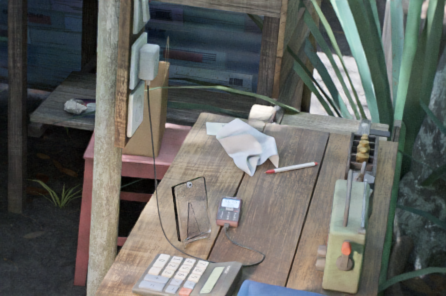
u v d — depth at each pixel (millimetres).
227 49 4475
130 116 2063
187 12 4424
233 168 2536
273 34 3438
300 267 2159
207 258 2176
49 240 3739
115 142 2076
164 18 4473
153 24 4489
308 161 2600
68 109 3775
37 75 4792
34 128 3748
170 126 3572
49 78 4784
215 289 2006
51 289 3467
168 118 3839
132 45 2009
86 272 3480
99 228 2196
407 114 3419
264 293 1902
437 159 3636
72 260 3633
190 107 3673
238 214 2306
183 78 4124
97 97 2088
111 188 2160
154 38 4525
